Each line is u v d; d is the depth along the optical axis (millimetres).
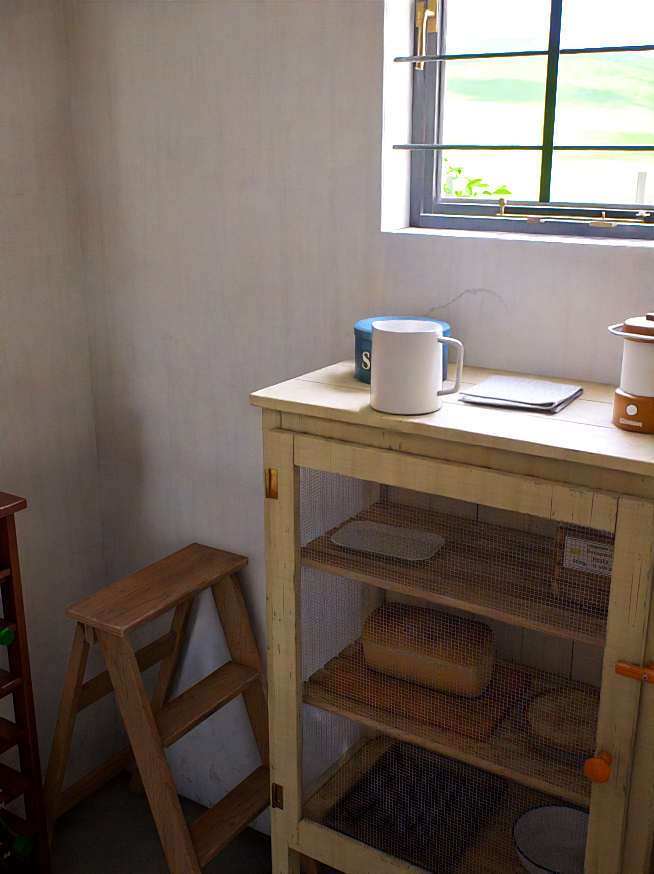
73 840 2390
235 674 2177
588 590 1484
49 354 2225
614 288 1607
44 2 2058
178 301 2132
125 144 2101
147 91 2033
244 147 1936
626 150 1572
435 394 1461
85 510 2402
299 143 1865
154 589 2023
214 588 2209
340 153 1822
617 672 1326
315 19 1780
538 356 1710
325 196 1863
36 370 2201
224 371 2111
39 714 2383
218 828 2061
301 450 1544
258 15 1843
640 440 1333
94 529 2440
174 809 1946
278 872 1859
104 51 2069
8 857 2148
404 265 1808
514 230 1780
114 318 2252
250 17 1854
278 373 2032
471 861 1727
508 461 1373
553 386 1574
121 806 2512
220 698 2084
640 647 1313
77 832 2418
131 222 2148
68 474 2335
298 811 1760
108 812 2490
